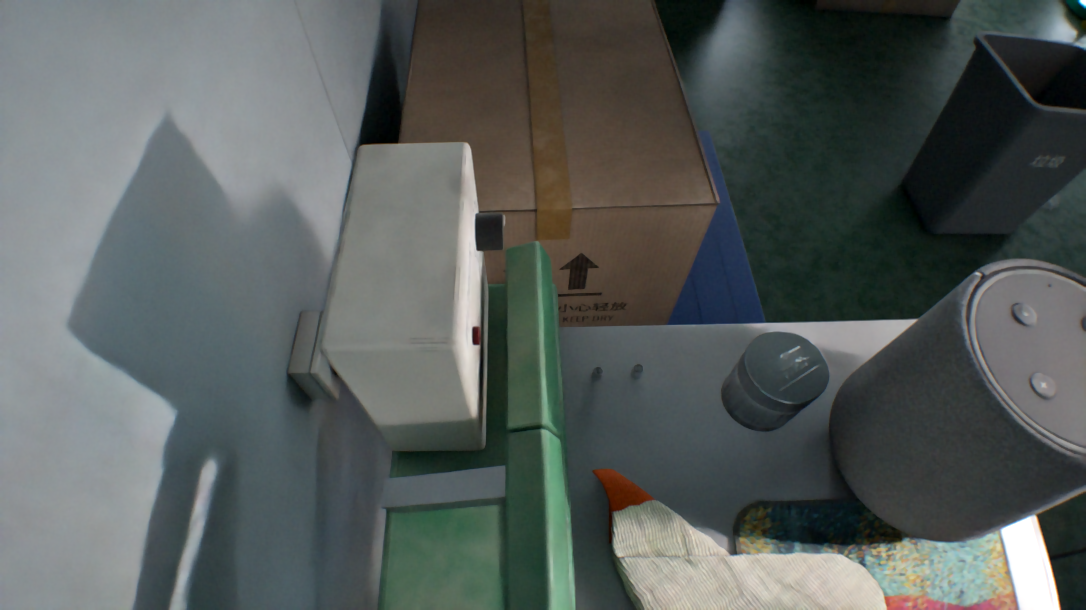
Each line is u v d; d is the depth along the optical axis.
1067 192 1.593
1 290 0.268
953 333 0.320
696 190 0.811
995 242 1.492
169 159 0.421
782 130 1.751
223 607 0.470
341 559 0.796
